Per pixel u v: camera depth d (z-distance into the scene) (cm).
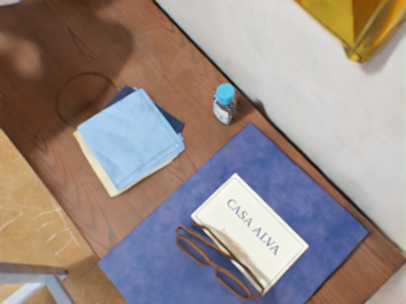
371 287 54.2
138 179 58.5
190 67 65.4
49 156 61.0
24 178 143.3
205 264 51.8
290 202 55.7
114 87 64.6
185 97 63.7
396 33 33.5
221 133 61.6
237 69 63.4
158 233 54.8
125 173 58.2
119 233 57.1
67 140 61.8
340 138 51.6
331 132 52.4
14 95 64.4
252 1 47.3
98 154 59.1
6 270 93.5
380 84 38.9
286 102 57.1
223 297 52.0
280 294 52.0
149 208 58.1
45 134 62.2
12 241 136.5
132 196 58.7
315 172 59.3
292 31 44.7
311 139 58.4
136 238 54.6
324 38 41.0
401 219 53.1
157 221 55.3
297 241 54.0
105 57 66.3
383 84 38.6
